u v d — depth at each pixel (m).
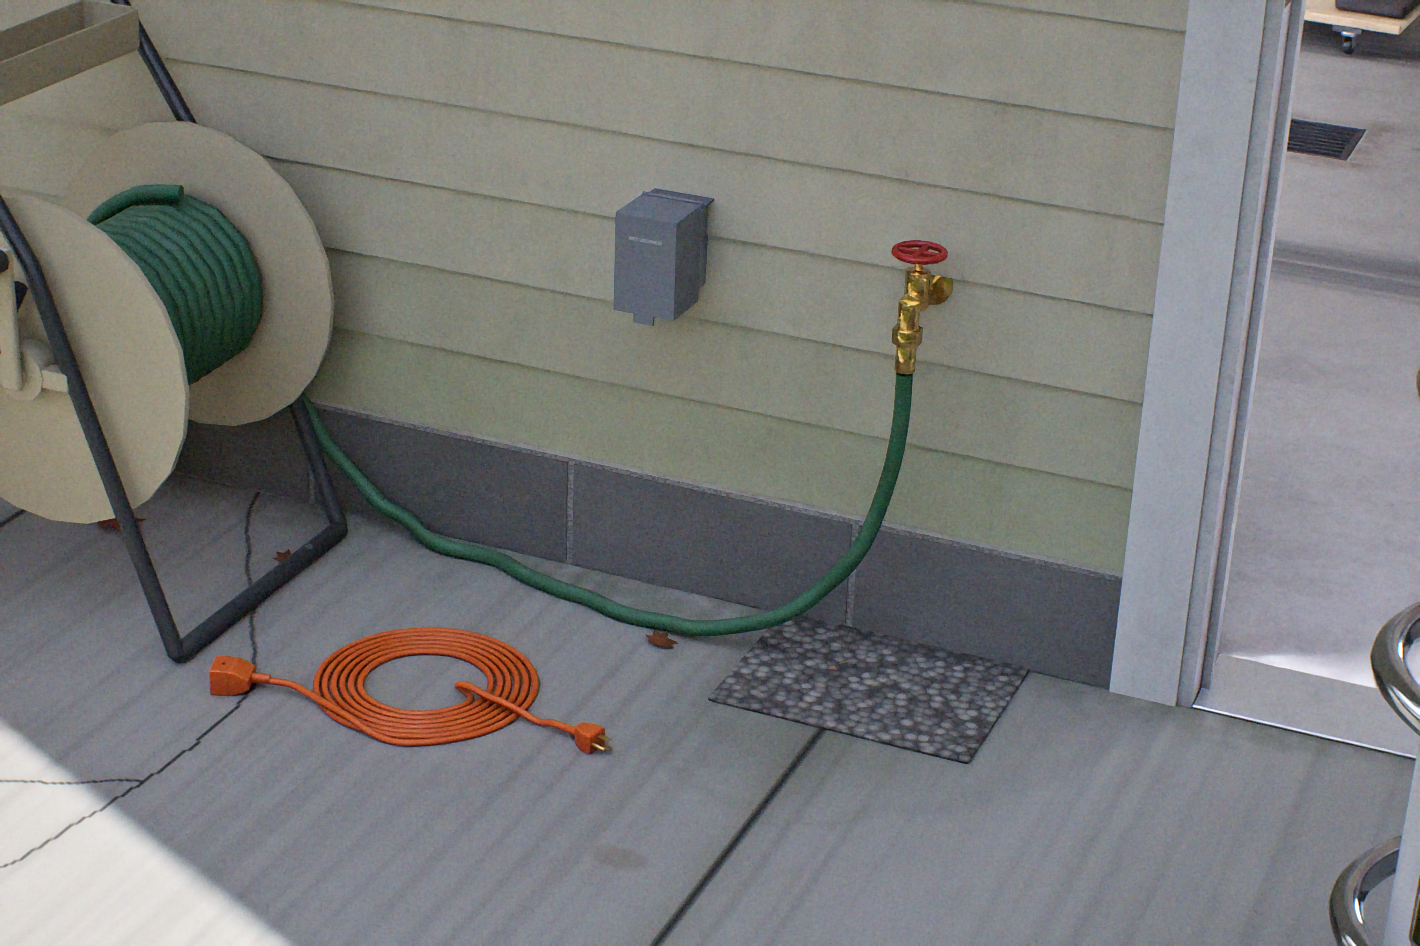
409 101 3.313
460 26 3.240
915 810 2.961
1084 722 3.157
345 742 3.052
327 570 3.452
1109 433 3.095
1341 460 3.899
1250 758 3.092
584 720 3.119
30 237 3.075
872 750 3.079
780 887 2.810
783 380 3.247
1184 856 2.893
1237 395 3.051
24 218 3.068
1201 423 3.041
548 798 2.957
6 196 3.071
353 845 2.854
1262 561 3.577
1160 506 3.104
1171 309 3.002
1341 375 4.208
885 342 3.167
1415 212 4.979
